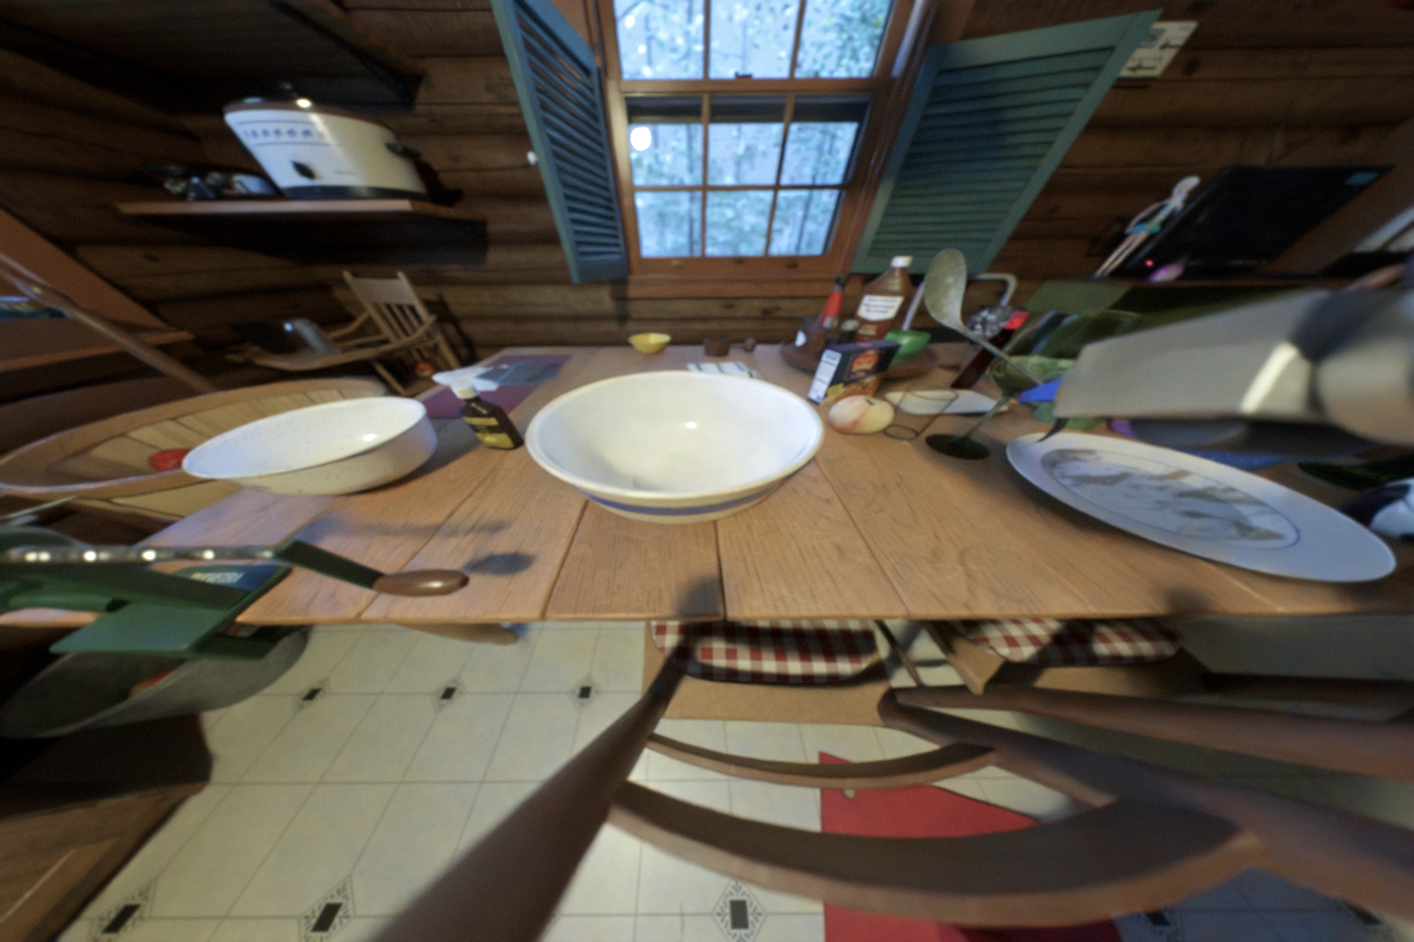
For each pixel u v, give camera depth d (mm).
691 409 421
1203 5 693
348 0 682
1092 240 1064
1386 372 88
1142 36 625
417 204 740
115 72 735
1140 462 385
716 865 118
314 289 1139
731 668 399
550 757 628
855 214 993
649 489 357
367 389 696
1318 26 719
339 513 336
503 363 782
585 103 712
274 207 723
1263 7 696
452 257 1083
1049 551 286
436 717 683
